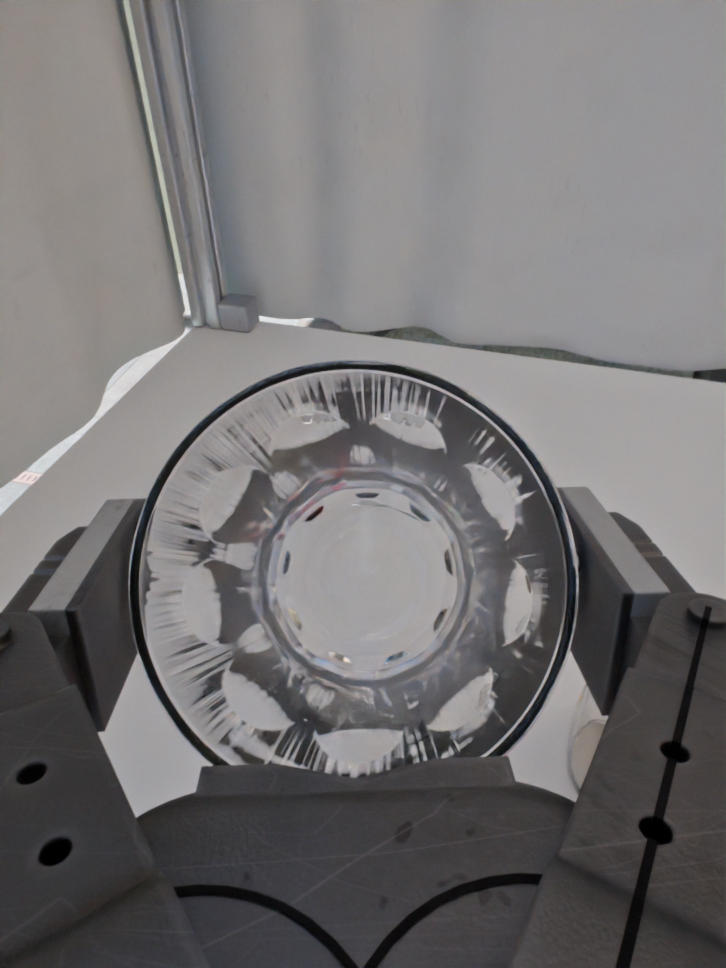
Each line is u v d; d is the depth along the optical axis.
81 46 0.466
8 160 0.417
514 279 0.571
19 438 0.476
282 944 0.050
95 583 0.097
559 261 0.557
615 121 0.482
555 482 0.466
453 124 0.514
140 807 0.302
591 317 0.573
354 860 0.056
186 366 0.596
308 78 0.525
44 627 0.091
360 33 0.485
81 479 0.479
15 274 0.439
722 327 0.548
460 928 0.051
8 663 0.079
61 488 0.471
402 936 0.051
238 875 0.055
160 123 0.534
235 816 0.060
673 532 0.427
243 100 0.540
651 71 0.454
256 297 0.655
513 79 0.476
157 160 2.657
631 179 0.497
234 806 0.061
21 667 0.078
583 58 0.464
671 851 0.050
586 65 0.466
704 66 0.441
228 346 0.622
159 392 0.564
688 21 0.430
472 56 0.476
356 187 0.554
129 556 0.112
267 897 0.053
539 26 0.454
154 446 0.507
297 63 0.520
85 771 0.058
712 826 0.052
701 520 0.434
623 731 0.061
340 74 0.506
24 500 0.462
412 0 0.476
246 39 0.510
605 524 0.109
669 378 0.565
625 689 0.066
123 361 0.598
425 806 0.061
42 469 1.928
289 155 0.562
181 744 0.324
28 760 0.059
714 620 0.081
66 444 2.017
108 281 0.555
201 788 0.064
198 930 0.051
